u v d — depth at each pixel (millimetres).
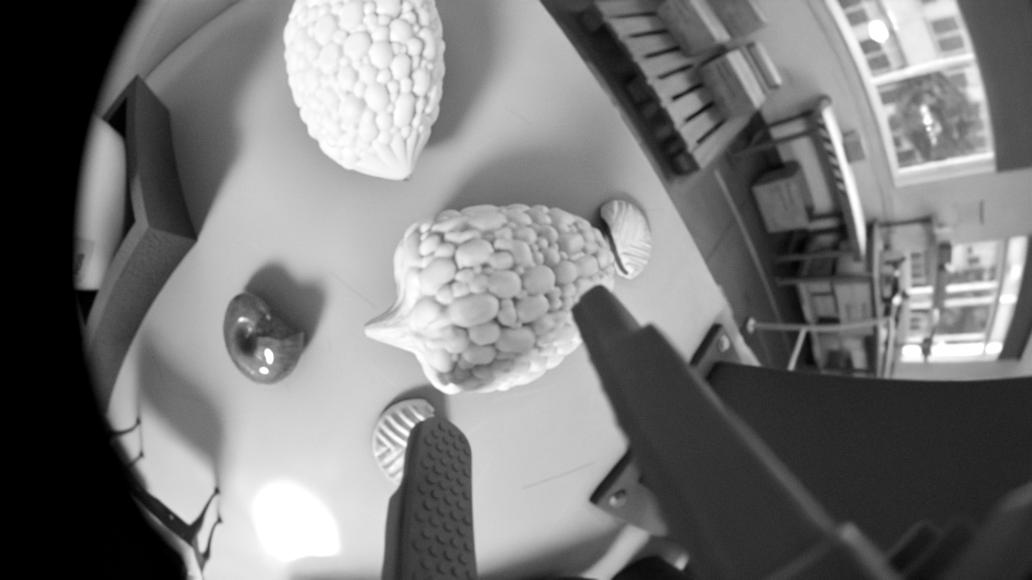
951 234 1292
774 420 187
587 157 220
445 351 87
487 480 150
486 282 93
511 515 154
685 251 277
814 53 1537
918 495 74
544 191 197
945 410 98
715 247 1676
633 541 211
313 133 81
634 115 1387
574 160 213
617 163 237
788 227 1995
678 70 1641
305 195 107
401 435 116
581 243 129
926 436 97
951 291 1683
